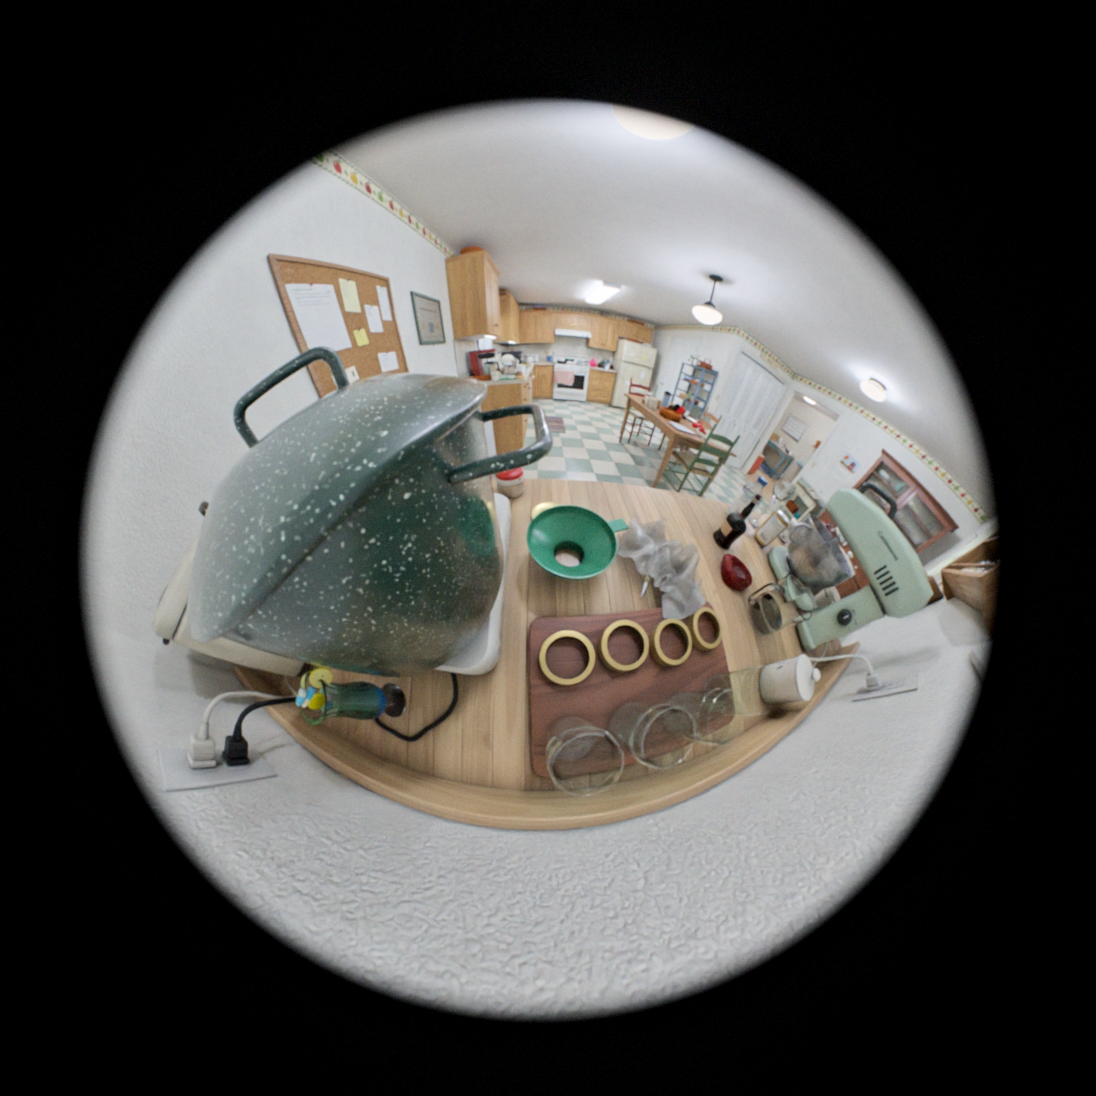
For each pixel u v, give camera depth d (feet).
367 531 0.180
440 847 0.170
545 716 0.682
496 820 0.315
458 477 0.278
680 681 0.724
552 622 0.913
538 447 0.275
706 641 0.819
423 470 0.222
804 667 0.414
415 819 0.253
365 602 0.218
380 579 0.226
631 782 0.493
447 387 0.247
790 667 0.488
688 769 0.448
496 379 4.645
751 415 5.754
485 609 0.619
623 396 11.375
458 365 4.105
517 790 0.512
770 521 1.113
